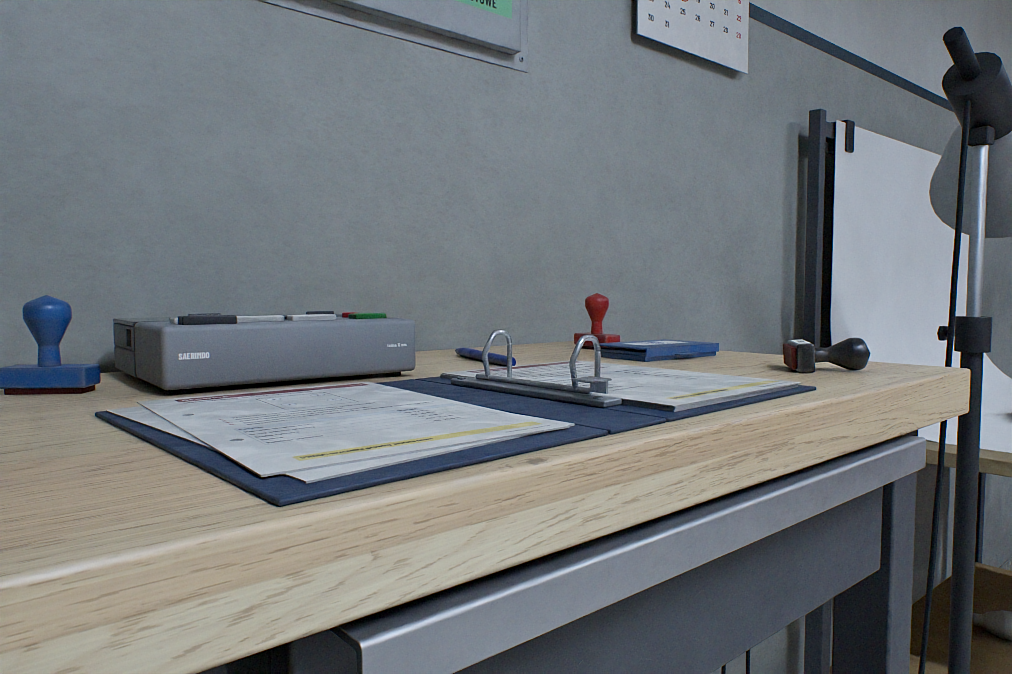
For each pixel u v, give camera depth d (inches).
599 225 40.61
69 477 10.42
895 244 62.38
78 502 9.19
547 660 13.37
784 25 52.77
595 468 12.15
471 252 34.69
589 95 39.56
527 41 36.29
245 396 17.20
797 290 56.01
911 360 63.72
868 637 24.74
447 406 15.71
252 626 8.34
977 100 33.94
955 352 71.22
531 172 37.00
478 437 12.40
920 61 69.87
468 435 12.58
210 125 26.42
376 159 31.03
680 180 45.39
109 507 8.98
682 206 45.66
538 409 15.73
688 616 16.34
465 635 10.30
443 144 33.30
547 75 37.41
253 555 8.30
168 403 16.14
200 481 10.20
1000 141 35.73
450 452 11.57
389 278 31.74
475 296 34.98
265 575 8.41
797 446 16.80
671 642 15.95
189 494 9.55
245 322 20.22
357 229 30.59
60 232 23.48
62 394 18.71
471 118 34.29
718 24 46.24
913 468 21.36
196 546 7.88
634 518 12.91
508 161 35.95
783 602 19.26
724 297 49.32
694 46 44.65
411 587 9.78
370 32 30.54
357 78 30.25
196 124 26.09
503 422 13.81
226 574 8.11
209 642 8.02
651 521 14.02
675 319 45.75
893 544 24.05
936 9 71.92
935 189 40.73
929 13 70.78
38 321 18.42
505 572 11.49
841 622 25.43
